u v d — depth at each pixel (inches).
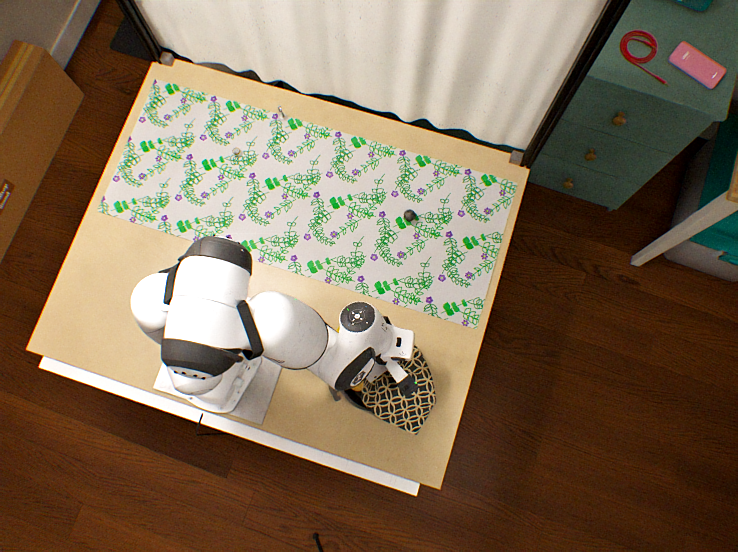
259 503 85.61
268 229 65.25
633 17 65.60
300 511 85.29
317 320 40.40
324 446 60.24
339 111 68.37
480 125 64.60
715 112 62.93
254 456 87.07
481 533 84.26
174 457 87.20
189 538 84.69
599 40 44.56
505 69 54.12
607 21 42.56
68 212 95.85
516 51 51.28
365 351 48.77
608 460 86.16
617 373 88.89
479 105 61.69
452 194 65.82
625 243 93.29
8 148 87.51
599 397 88.16
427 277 63.80
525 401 88.21
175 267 38.90
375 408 58.52
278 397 61.38
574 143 78.38
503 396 88.42
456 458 86.58
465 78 57.56
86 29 103.28
